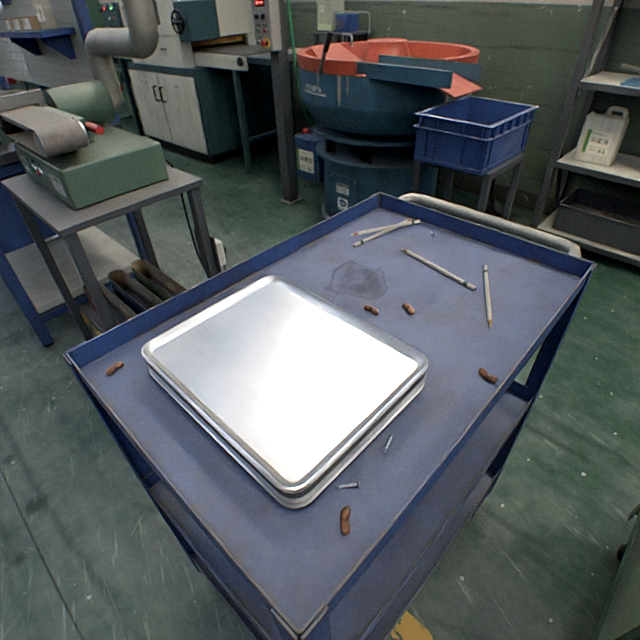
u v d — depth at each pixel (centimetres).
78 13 141.3
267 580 36.0
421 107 201.3
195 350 54.1
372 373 50.1
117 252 214.2
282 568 36.8
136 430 48.9
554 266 73.2
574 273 71.3
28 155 115.4
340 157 242.4
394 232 85.5
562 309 60.7
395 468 44.3
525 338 59.5
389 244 81.7
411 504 38.5
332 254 79.3
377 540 35.2
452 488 76.5
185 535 67.6
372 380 49.2
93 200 108.4
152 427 49.2
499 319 63.0
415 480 43.1
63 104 119.5
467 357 56.9
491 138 162.1
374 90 196.1
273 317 59.0
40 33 143.9
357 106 203.1
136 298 165.2
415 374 49.2
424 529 70.8
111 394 53.4
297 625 33.3
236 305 61.4
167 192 114.8
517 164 194.7
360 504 41.3
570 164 214.3
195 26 303.5
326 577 36.1
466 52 227.2
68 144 97.0
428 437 47.2
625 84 182.9
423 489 39.7
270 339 55.4
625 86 182.1
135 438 44.0
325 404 46.6
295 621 33.5
